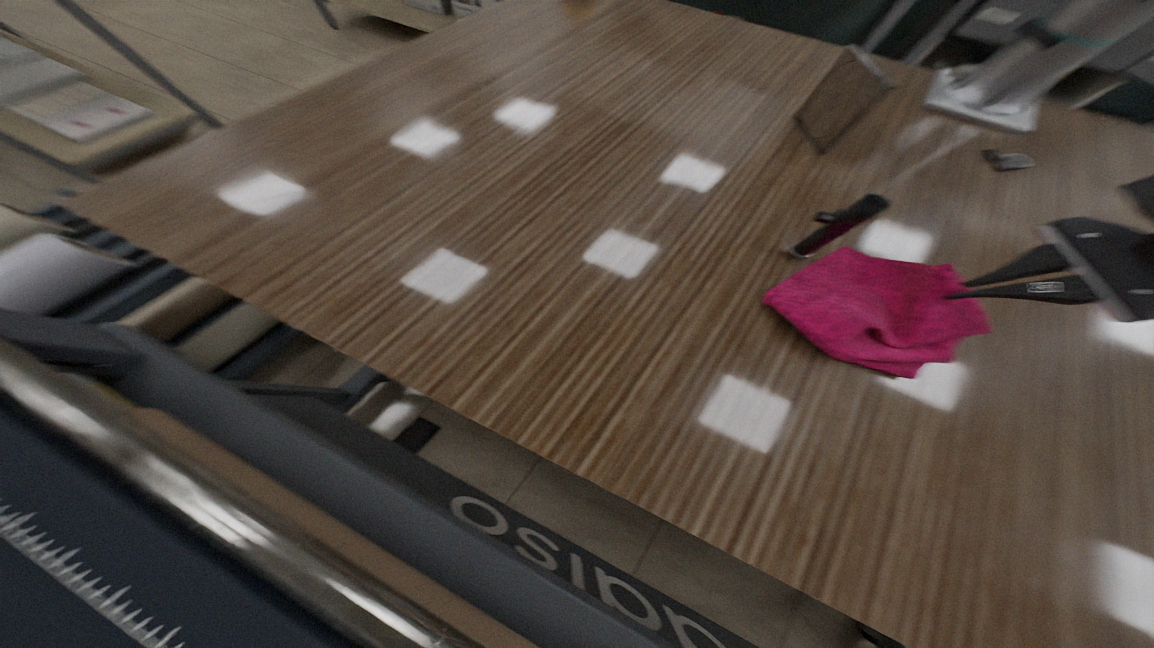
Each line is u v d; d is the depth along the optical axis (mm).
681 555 914
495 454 1007
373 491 400
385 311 373
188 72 1805
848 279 419
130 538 206
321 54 1952
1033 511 312
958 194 515
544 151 511
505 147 511
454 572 369
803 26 1528
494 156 500
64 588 193
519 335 368
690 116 573
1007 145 582
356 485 402
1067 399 366
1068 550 299
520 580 368
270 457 411
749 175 510
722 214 469
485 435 1031
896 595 277
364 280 390
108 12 2043
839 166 532
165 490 217
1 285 535
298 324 360
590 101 578
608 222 451
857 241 459
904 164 542
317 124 513
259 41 1981
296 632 190
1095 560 296
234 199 436
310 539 221
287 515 305
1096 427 353
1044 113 637
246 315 924
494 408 330
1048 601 280
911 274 375
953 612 274
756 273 424
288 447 418
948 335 343
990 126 605
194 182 446
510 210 452
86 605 191
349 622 192
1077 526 308
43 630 185
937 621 270
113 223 409
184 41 1941
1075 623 274
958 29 1022
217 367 945
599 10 739
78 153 1256
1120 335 409
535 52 643
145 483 218
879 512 305
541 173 489
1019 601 279
